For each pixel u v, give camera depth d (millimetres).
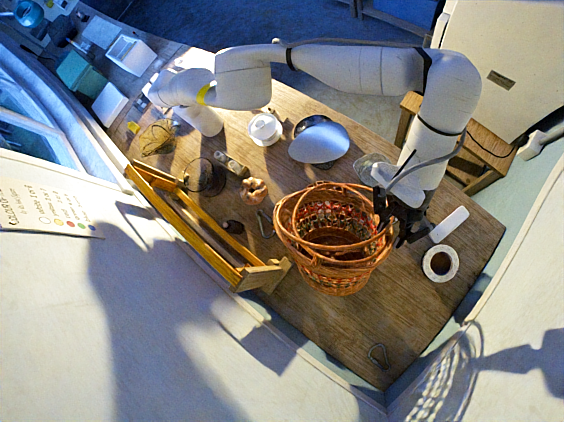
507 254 560
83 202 517
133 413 220
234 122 941
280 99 912
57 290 281
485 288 581
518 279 456
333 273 506
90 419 194
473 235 685
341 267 658
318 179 829
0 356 195
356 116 1755
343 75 319
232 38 2183
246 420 314
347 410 486
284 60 350
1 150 438
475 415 327
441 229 702
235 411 320
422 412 437
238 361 451
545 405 268
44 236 339
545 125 774
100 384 223
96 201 586
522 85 654
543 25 516
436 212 726
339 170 818
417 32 1624
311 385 516
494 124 896
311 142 825
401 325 696
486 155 956
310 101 882
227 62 361
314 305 768
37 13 1113
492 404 316
